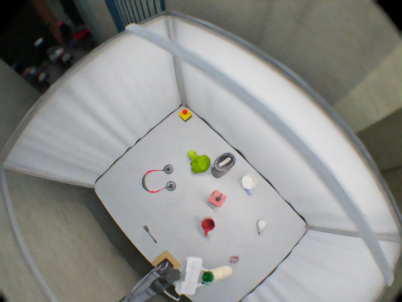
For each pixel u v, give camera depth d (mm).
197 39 531
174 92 995
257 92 536
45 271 464
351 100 307
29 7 1168
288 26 299
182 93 1031
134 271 1183
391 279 175
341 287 368
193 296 837
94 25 1486
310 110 403
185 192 1022
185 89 991
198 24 423
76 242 869
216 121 1006
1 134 628
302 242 881
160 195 1017
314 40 276
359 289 284
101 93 589
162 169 1061
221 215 983
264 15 320
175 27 547
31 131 403
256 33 397
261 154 854
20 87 1141
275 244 923
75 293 524
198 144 1104
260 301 697
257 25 368
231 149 1093
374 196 341
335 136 383
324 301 378
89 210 1342
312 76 369
